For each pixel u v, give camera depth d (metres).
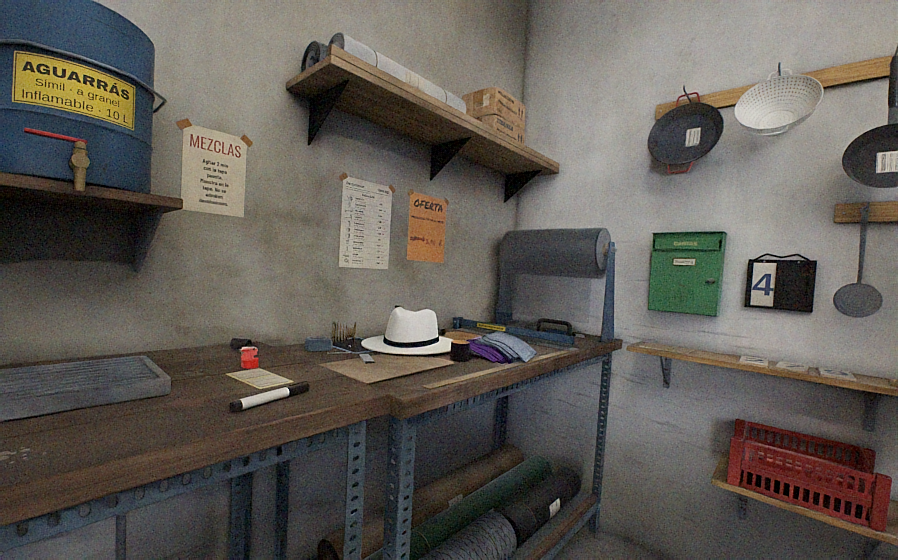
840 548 1.232
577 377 1.824
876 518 1.004
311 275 1.217
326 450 1.299
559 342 1.397
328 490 1.314
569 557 1.551
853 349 1.219
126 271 0.876
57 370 0.647
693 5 1.518
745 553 1.396
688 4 1.529
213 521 1.049
